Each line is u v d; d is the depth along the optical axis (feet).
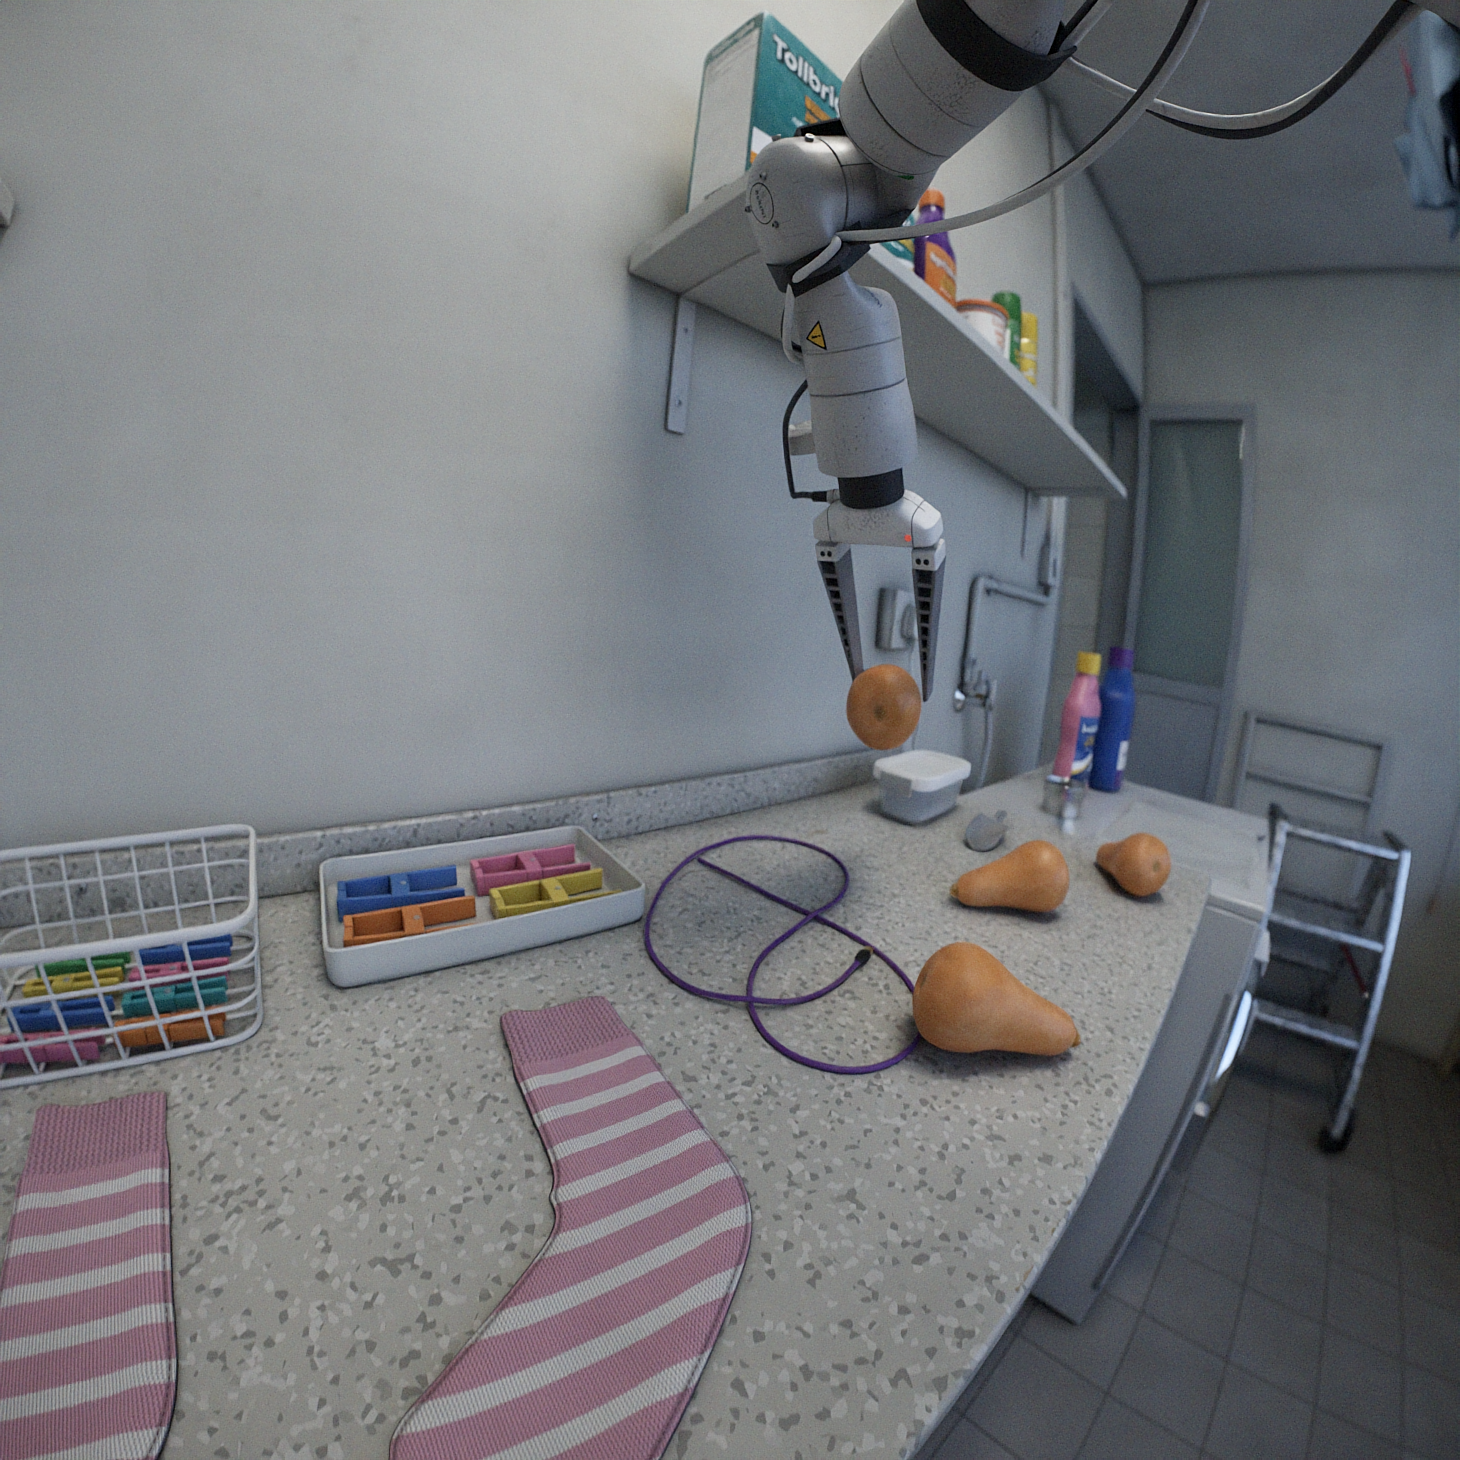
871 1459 0.414
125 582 1.022
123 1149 0.534
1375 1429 1.156
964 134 0.707
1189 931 1.631
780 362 2.317
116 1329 0.314
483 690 1.756
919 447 3.069
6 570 0.798
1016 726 4.587
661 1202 0.748
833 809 2.686
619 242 1.747
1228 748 6.038
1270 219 4.097
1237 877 2.296
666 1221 0.717
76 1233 0.383
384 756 1.574
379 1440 0.356
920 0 0.543
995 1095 1.010
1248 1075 4.361
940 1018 1.061
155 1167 0.536
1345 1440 1.199
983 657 3.959
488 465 1.637
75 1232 0.384
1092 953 1.529
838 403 1.180
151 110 0.748
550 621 1.870
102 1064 0.650
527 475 1.726
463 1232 0.648
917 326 1.980
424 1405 0.402
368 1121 0.788
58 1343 0.256
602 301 1.761
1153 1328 2.308
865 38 2.282
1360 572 4.669
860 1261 0.680
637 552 2.042
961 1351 0.536
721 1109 0.967
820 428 1.248
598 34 1.475
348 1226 0.600
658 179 1.779
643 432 1.967
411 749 1.628
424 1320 0.510
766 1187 0.807
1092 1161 0.825
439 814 1.700
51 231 0.682
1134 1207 2.294
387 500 1.460
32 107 0.528
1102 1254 2.388
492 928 1.301
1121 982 1.376
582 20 1.424
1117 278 5.403
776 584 2.515
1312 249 4.182
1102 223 4.956
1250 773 5.823
